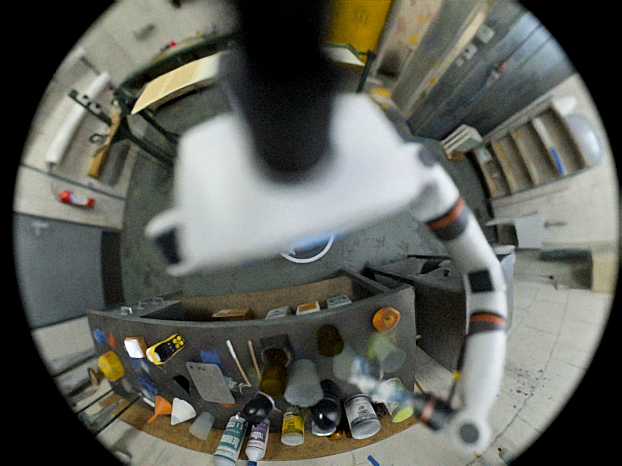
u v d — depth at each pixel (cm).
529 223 89.3
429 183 19.0
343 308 42.0
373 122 14.0
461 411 6.9
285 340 36.2
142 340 28.4
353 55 64.4
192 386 29.1
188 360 31.6
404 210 147.6
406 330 41.1
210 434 21.3
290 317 41.4
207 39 78.8
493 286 16.6
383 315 38.7
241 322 39.5
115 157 92.1
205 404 27.9
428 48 75.6
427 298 55.8
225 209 10.9
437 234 22.8
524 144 87.2
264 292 106.1
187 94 154.7
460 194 164.2
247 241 10.7
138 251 110.0
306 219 11.3
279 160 8.4
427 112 130.6
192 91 156.5
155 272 109.9
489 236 160.7
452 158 168.3
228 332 36.1
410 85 129.0
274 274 125.2
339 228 12.6
